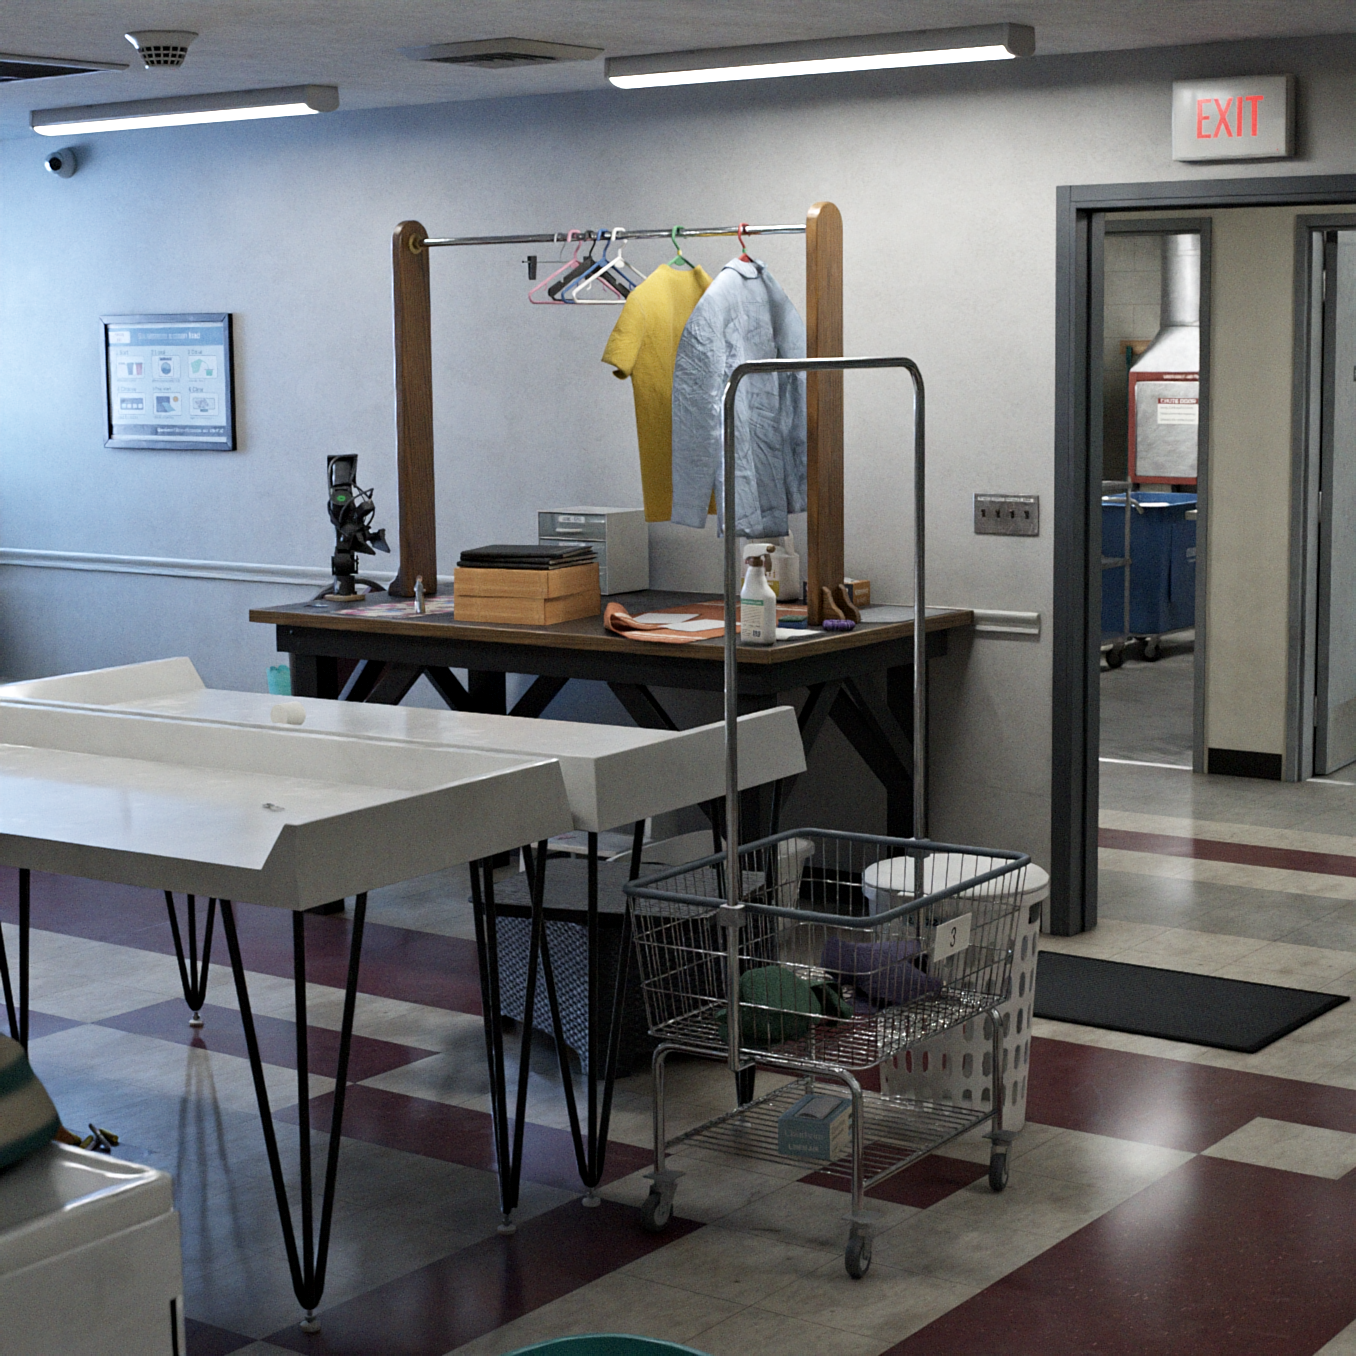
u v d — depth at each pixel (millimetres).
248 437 8933
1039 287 7066
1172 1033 6221
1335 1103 5667
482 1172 5280
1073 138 6951
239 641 9079
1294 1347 4317
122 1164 1925
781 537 7669
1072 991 6625
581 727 5716
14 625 9795
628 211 7858
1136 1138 5446
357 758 5042
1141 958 6988
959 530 7308
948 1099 5728
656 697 8017
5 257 9577
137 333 9184
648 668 6744
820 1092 5242
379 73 7276
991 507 7232
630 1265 4745
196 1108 5732
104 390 9304
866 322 7407
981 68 7090
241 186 8811
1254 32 6445
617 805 4888
